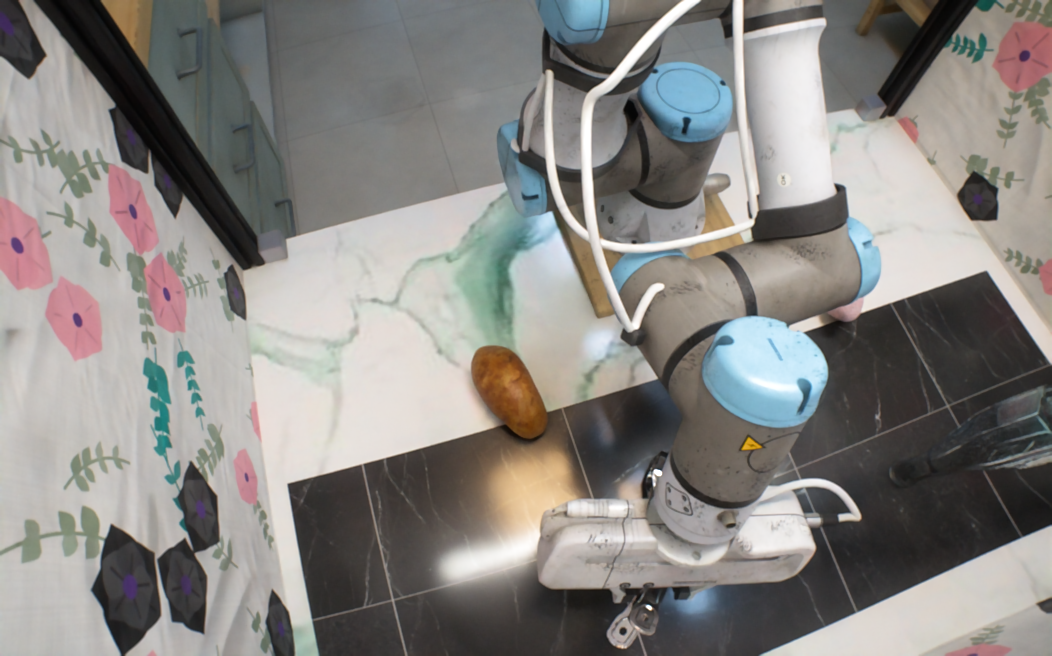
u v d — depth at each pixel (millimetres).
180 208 541
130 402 369
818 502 568
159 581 339
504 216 726
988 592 524
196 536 405
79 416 309
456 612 531
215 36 1100
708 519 335
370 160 1675
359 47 1898
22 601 233
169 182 527
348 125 1739
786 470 584
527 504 575
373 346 653
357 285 687
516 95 1781
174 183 539
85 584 273
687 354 324
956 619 514
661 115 507
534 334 657
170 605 342
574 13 291
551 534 388
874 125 797
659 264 370
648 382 629
